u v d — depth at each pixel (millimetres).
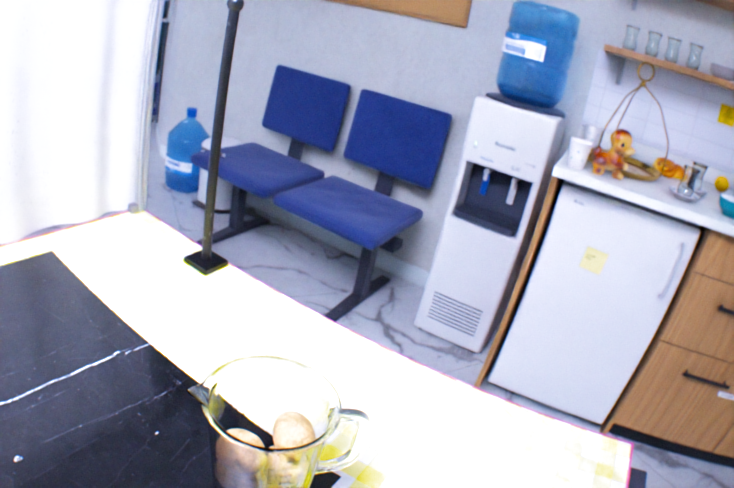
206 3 2873
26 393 439
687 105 1589
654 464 1187
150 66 910
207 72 2923
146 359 576
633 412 1265
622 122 1740
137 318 657
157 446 440
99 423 443
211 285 795
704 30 1522
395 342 1828
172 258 845
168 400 516
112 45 852
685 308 1174
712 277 1127
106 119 886
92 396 479
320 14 2439
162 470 409
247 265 2185
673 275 1185
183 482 402
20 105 707
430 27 2140
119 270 762
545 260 1441
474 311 1784
